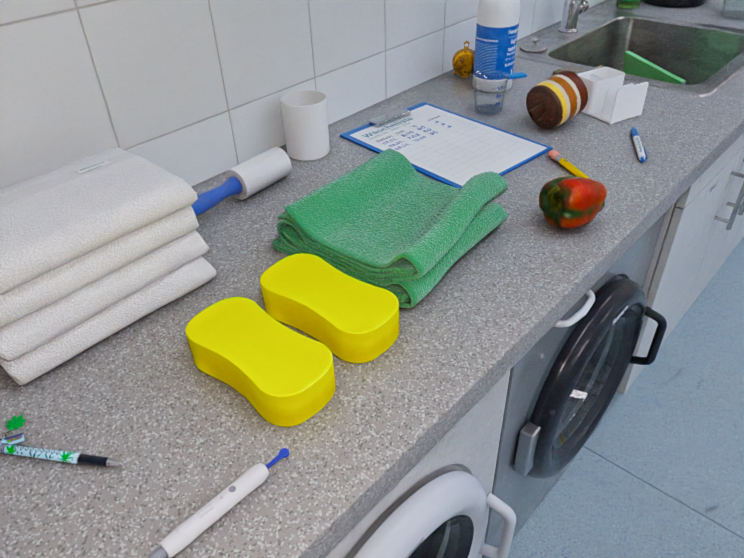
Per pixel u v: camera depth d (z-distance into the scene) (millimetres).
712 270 1913
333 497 544
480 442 963
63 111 822
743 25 1639
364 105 1266
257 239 885
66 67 803
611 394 1391
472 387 646
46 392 659
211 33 940
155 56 888
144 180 711
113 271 695
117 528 528
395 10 1223
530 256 827
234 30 968
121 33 839
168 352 702
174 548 498
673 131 1126
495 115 1215
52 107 810
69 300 665
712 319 2044
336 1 1100
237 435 603
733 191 1625
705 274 1836
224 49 968
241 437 601
